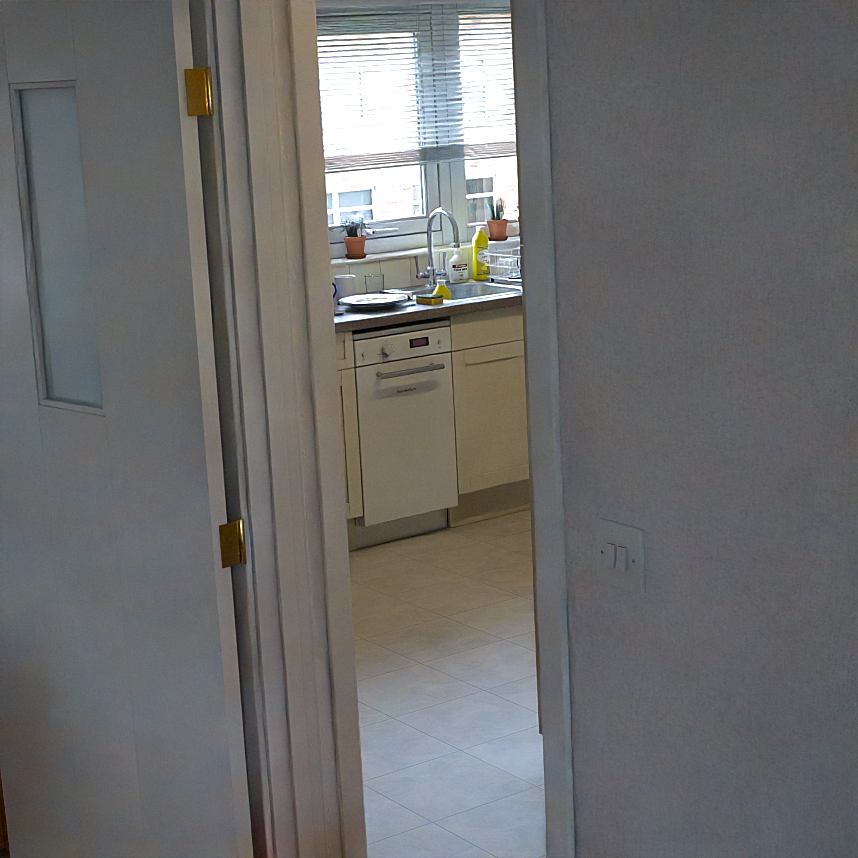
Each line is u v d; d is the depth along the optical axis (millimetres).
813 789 2069
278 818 3219
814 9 1879
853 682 1990
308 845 3252
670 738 2267
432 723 5069
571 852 2466
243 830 3178
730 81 1997
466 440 7046
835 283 1918
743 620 2121
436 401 6931
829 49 1871
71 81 3107
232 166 2978
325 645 3298
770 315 2005
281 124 3089
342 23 7156
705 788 2227
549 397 2335
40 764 3612
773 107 1950
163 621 3204
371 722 5101
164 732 3268
